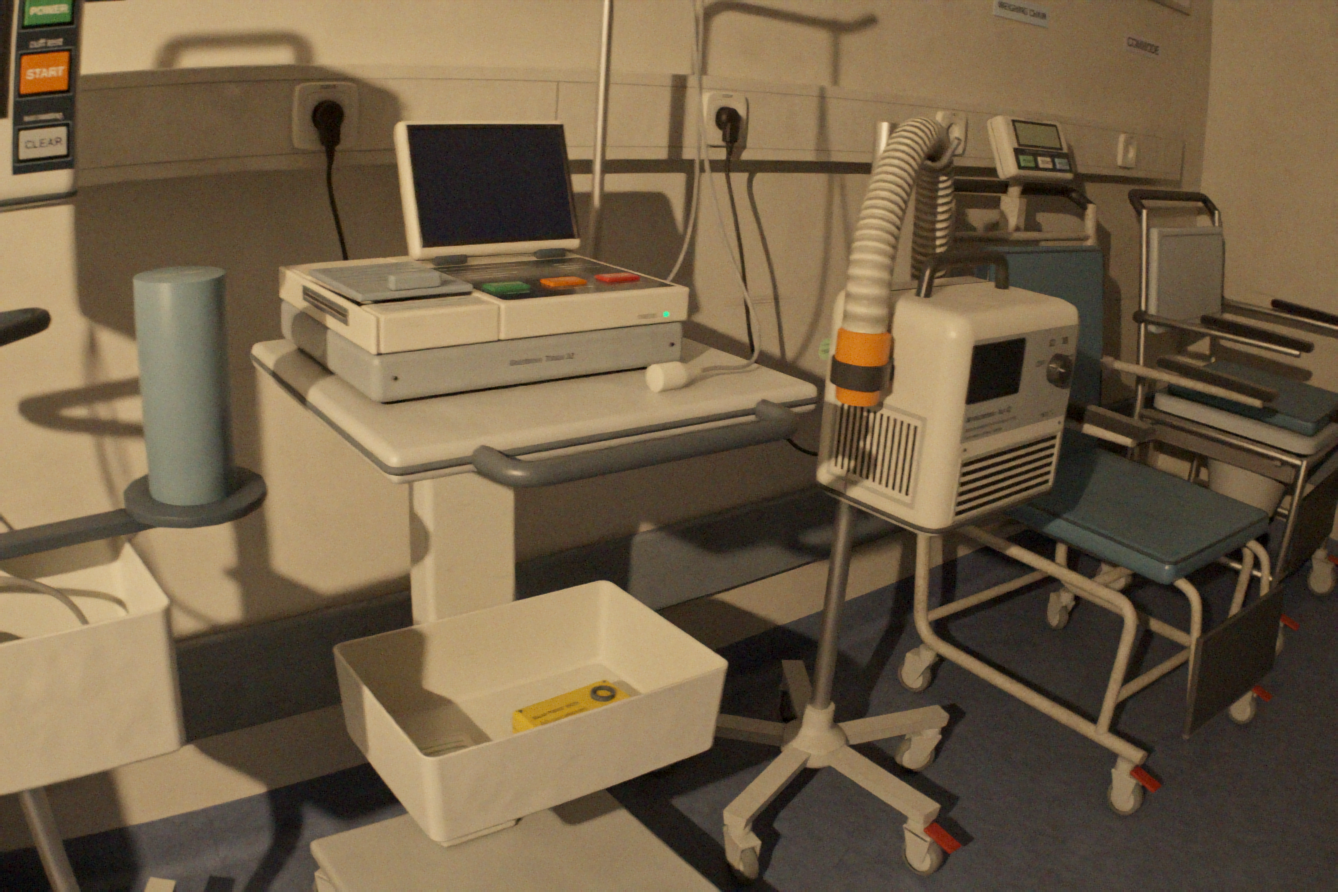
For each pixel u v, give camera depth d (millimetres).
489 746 1037
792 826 1704
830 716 1709
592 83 1488
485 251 1178
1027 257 1972
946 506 1306
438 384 964
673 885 1349
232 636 1413
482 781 1047
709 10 1652
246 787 1506
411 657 1256
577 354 1045
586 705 1257
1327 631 2361
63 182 729
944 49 2025
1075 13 2285
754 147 1707
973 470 1317
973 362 1248
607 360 1068
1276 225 2735
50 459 1208
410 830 1416
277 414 1398
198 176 1240
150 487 863
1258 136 2726
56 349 1180
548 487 1718
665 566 1894
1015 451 1370
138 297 806
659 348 1102
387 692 1246
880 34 1903
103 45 1111
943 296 1349
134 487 879
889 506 1352
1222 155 2836
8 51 664
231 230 1289
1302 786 1734
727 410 1030
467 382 982
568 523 1763
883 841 1667
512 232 1195
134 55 1141
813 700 1710
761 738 1750
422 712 1274
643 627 1346
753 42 1725
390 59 1356
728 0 1669
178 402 825
